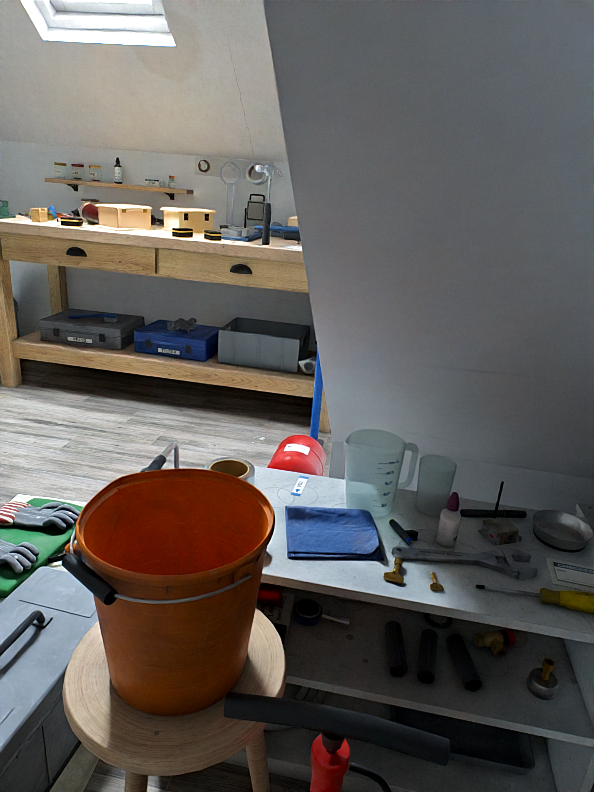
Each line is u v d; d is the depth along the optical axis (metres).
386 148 0.570
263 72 2.358
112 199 3.064
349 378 1.197
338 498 1.161
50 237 2.602
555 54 0.446
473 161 0.566
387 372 1.129
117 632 0.661
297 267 2.444
